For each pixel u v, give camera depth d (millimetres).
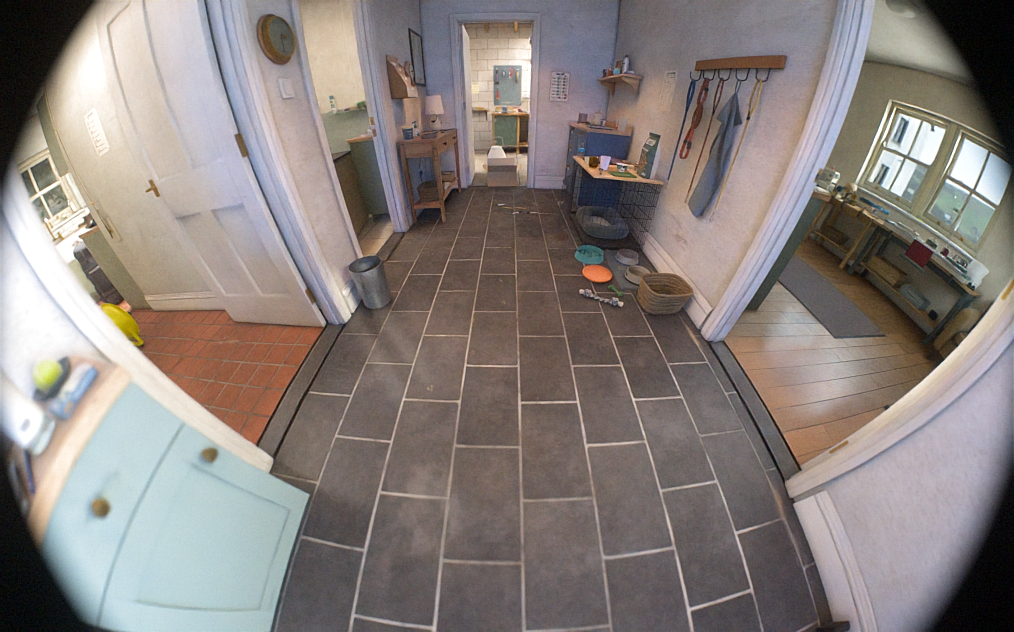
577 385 1237
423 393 1196
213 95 632
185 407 567
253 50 621
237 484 505
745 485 845
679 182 1649
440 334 1476
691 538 737
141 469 282
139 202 1003
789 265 2223
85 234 1046
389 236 2413
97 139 659
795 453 906
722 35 969
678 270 1729
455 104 2806
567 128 3010
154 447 318
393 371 1282
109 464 222
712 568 654
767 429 1010
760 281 1139
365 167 2308
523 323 1546
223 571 394
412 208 2511
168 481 332
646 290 1569
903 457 399
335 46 2235
